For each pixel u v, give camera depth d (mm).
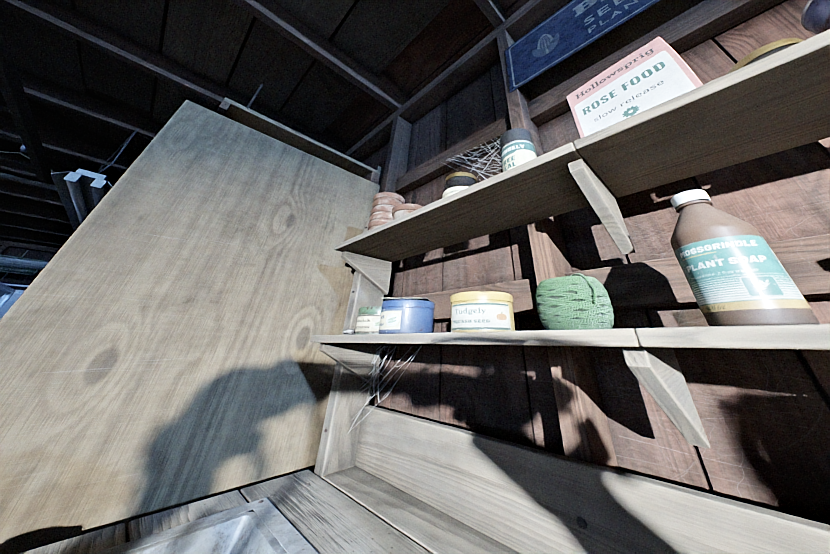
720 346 200
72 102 1429
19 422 427
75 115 2187
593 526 321
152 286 582
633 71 412
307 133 1672
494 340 322
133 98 1494
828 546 226
